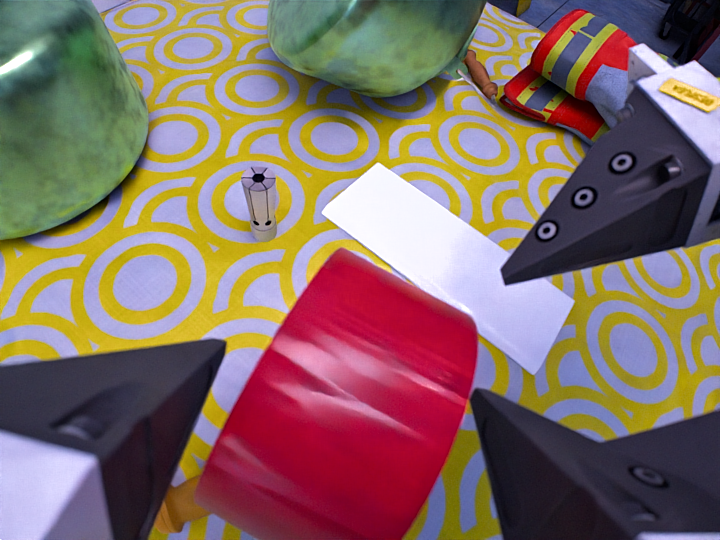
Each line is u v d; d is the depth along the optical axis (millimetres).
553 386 262
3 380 57
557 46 336
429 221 311
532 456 79
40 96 204
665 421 257
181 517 183
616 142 113
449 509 217
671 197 99
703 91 99
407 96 400
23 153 213
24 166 218
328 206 306
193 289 266
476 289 285
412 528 210
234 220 298
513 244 319
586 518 61
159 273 269
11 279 252
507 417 93
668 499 62
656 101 106
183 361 86
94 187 262
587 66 331
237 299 266
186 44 405
